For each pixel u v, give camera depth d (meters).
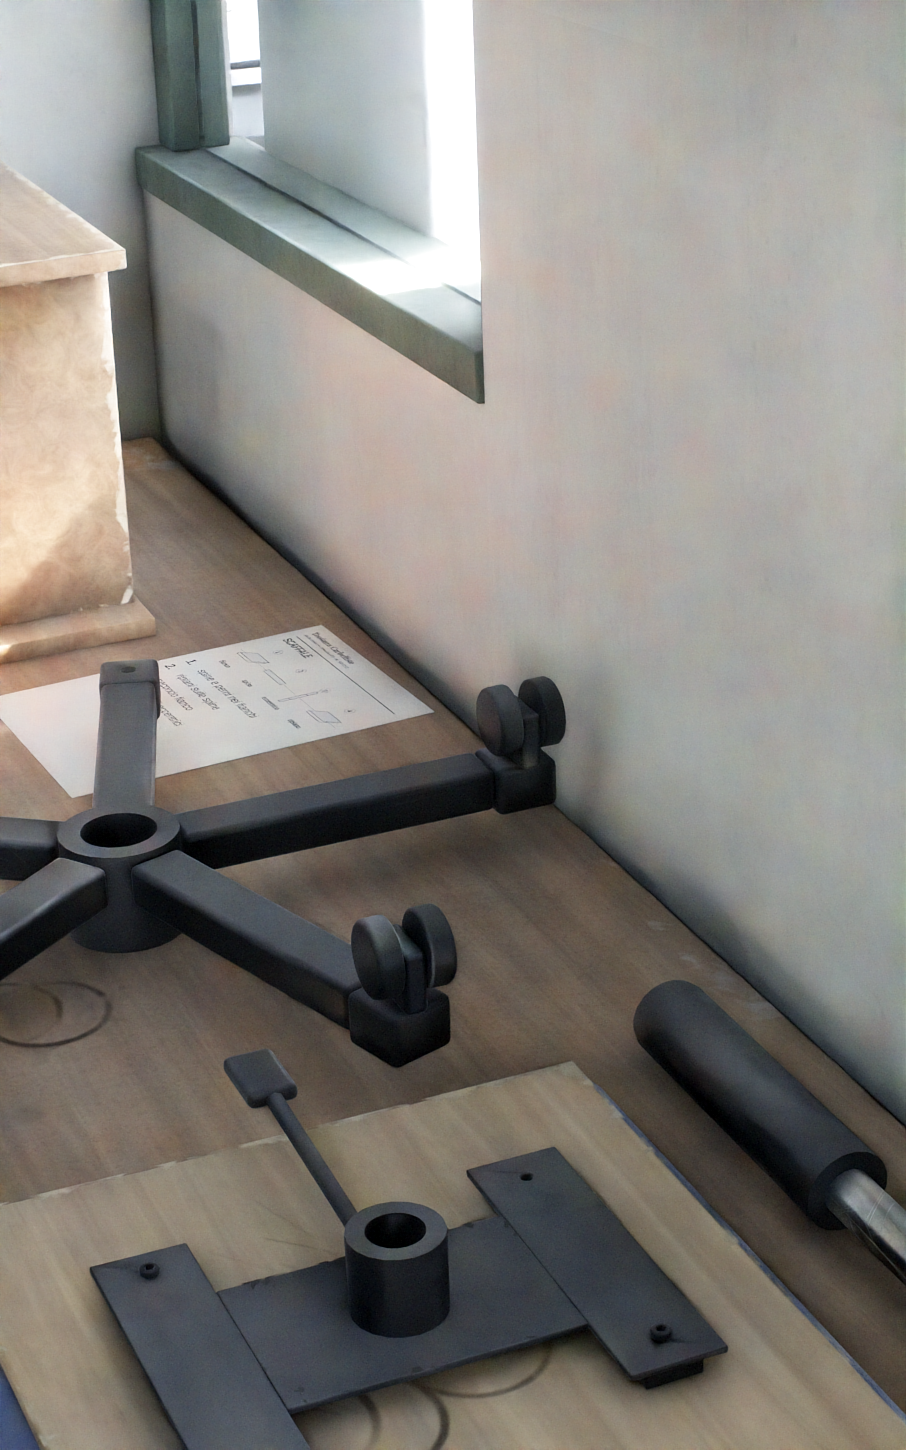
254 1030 1.617
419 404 2.026
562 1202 1.312
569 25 1.652
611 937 1.712
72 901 1.655
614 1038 1.596
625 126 1.609
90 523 2.195
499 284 1.838
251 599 2.279
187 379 2.598
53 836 1.724
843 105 1.369
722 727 1.649
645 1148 1.383
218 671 2.134
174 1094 1.552
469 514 1.974
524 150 1.754
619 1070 1.562
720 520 1.597
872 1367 1.294
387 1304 1.207
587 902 1.757
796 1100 1.435
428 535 2.062
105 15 2.538
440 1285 1.215
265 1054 1.402
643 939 1.708
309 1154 1.323
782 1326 1.238
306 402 2.274
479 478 1.942
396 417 2.077
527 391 1.829
